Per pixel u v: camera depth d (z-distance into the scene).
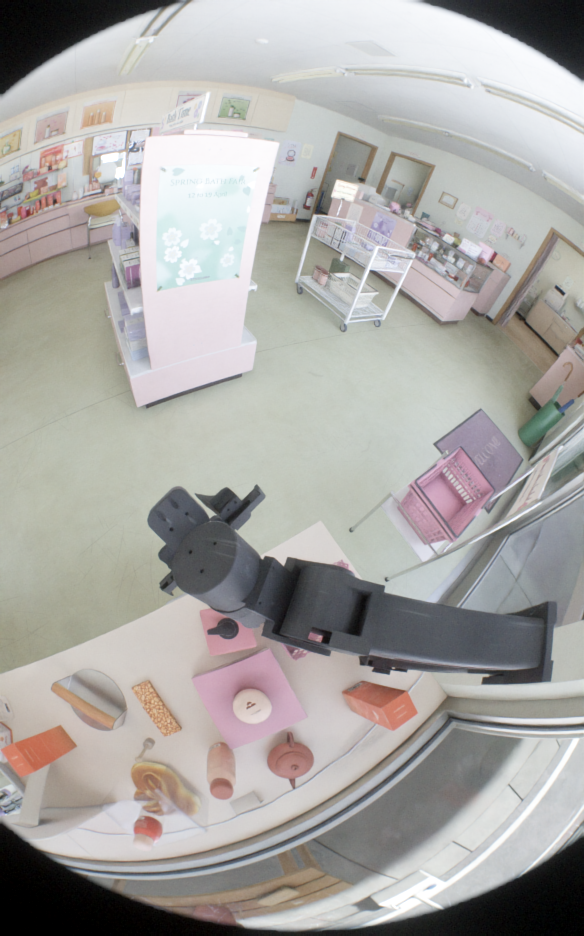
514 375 2.960
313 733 0.418
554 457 0.724
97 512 1.093
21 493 0.998
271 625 0.219
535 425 2.028
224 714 0.377
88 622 0.842
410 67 0.529
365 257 1.751
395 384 2.062
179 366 1.338
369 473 1.563
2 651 0.589
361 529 1.372
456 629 0.195
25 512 0.964
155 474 1.267
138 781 0.240
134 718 0.351
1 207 1.191
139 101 1.135
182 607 0.510
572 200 1.326
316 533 0.669
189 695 0.415
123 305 1.352
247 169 0.685
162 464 1.302
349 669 0.512
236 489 1.332
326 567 0.238
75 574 0.924
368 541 1.346
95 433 1.287
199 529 0.225
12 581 0.784
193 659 0.459
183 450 1.370
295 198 3.967
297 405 1.703
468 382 2.427
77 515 1.055
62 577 0.895
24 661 0.623
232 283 1.110
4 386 1.247
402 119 1.917
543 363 3.860
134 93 0.967
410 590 1.252
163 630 0.474
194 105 0.484
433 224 3.653
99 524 1.069
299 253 3.232
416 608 0.208
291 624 0.204
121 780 0.246
